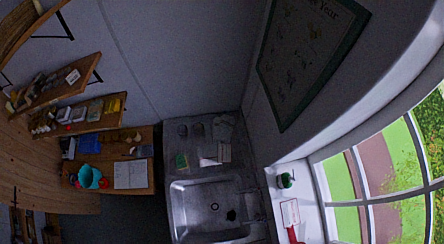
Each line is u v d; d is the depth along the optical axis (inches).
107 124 24.80
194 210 39.64
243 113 41.99
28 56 10.18
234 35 22.97
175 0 15.82
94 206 48.42
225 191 43.00
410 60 3.82
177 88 32.48
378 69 5.57
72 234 39.53
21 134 17.02
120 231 49.01
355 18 5.76
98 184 32.04
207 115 43.72
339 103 9.67
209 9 18.12
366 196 13.01
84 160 36.08
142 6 15.16
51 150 31.31
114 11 14.13
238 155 38.68
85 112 25.45
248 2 17.74
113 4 13.15
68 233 38.77
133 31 18.17
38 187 20.11
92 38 16.14
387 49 4.49
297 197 24.24
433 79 3.53
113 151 38.91
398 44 3.60
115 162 36.99
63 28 11.72
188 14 18.24
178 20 18.76
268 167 27.16
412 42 2.66
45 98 13.60
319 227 20.87
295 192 24.73
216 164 37.17
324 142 18.34
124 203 56.65
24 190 13.15
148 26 18.28
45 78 15.17
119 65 22.92
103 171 35.44
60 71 15.91
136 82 27.79
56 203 26.24
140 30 18.44
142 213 55.63
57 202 26.96
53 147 32.69
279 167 27.17
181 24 19.49
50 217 35.47
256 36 23.52
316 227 20.94
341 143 18.57
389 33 3.95
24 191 13.00
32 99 12.30
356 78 7.57
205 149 38.62
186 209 39.61
